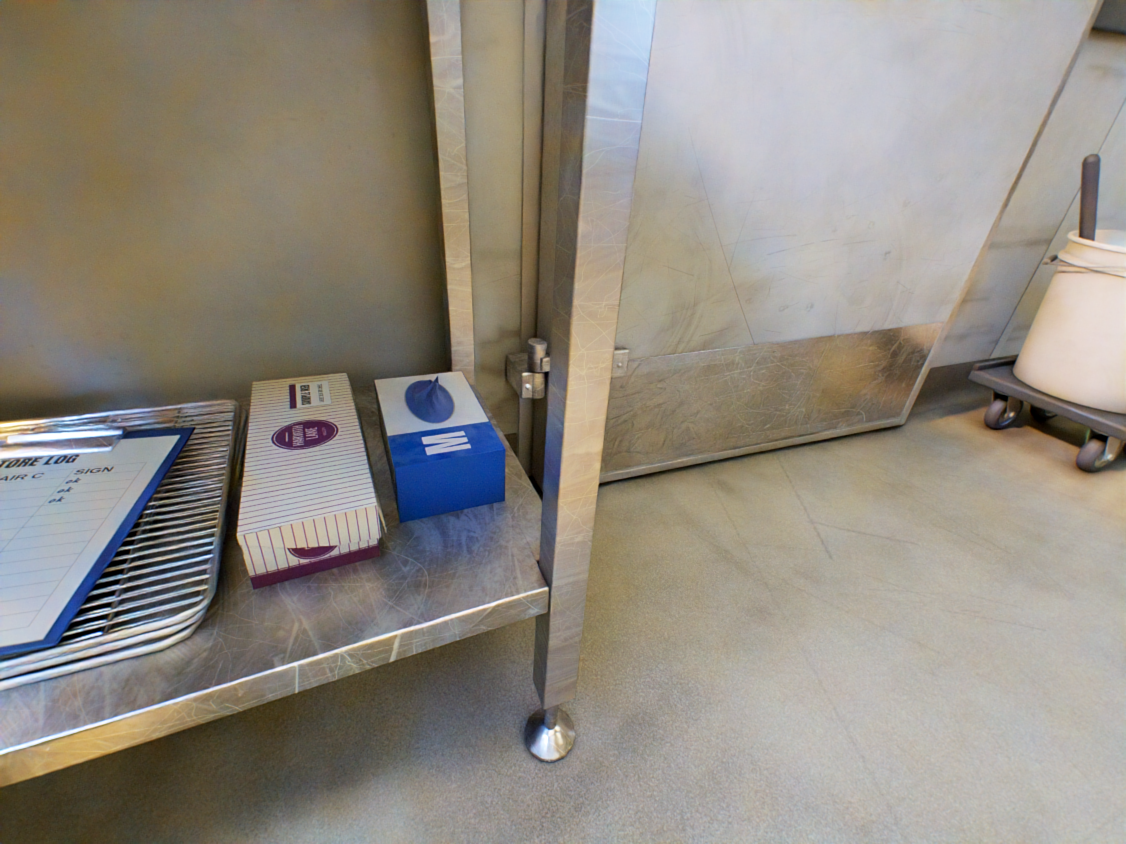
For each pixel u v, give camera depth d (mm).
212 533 563
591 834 594
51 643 421
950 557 1014
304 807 604
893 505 1141
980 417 1523
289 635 462
